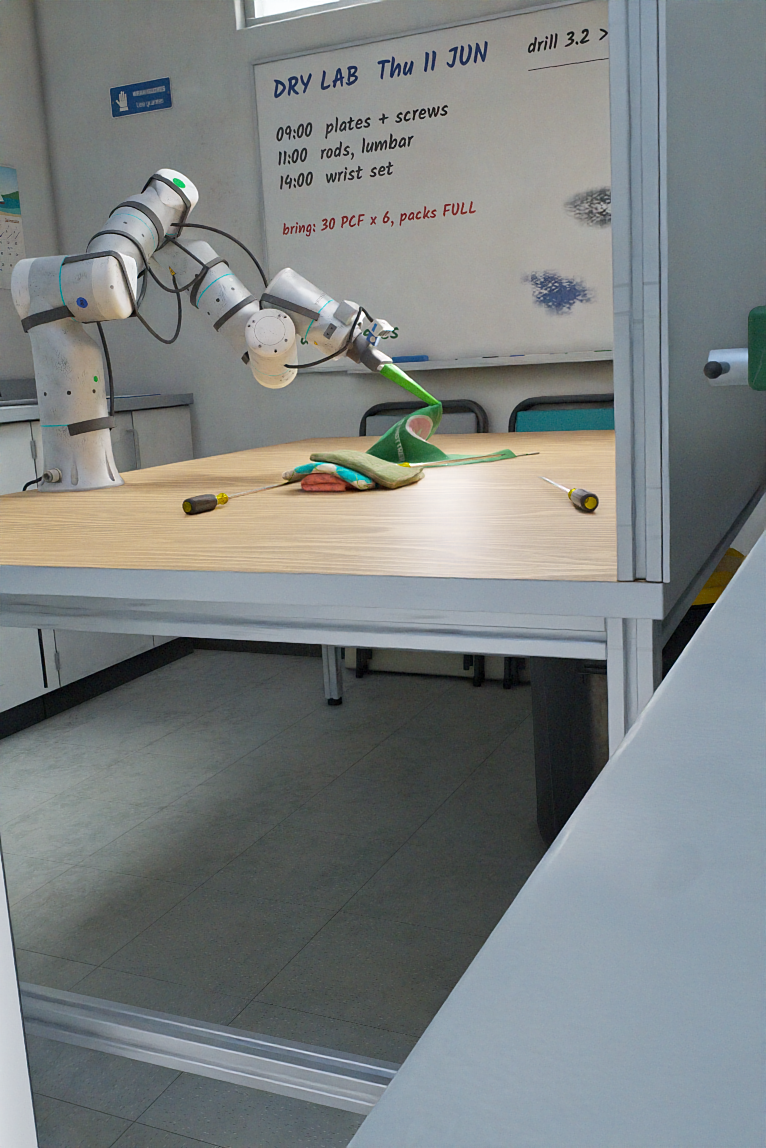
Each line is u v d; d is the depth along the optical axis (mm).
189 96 3622
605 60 3052
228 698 3394
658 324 917
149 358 3881
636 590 967
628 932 123
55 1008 1371
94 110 3782
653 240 906
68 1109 1521
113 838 2409
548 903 131
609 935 123
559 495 1582
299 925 1988
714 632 250
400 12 3279
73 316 2003
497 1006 111
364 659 3494
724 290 1263
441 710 3162
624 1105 95
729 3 1244
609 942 121
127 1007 1364
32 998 1396
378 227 3420
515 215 3237
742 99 1390
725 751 176
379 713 3166
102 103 3764
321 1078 1220
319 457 1809
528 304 3271
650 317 918
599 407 3256
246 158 3579
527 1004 111
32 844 2402
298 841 2341
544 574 1021
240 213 3625
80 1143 1452
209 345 3770
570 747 2071
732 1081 97
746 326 1502
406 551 1186
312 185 3485
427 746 2873
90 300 1974
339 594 1084
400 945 1900
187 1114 1497
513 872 2145
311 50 3396
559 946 121
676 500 975
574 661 2024
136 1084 1567
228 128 3585
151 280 3817
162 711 3300
